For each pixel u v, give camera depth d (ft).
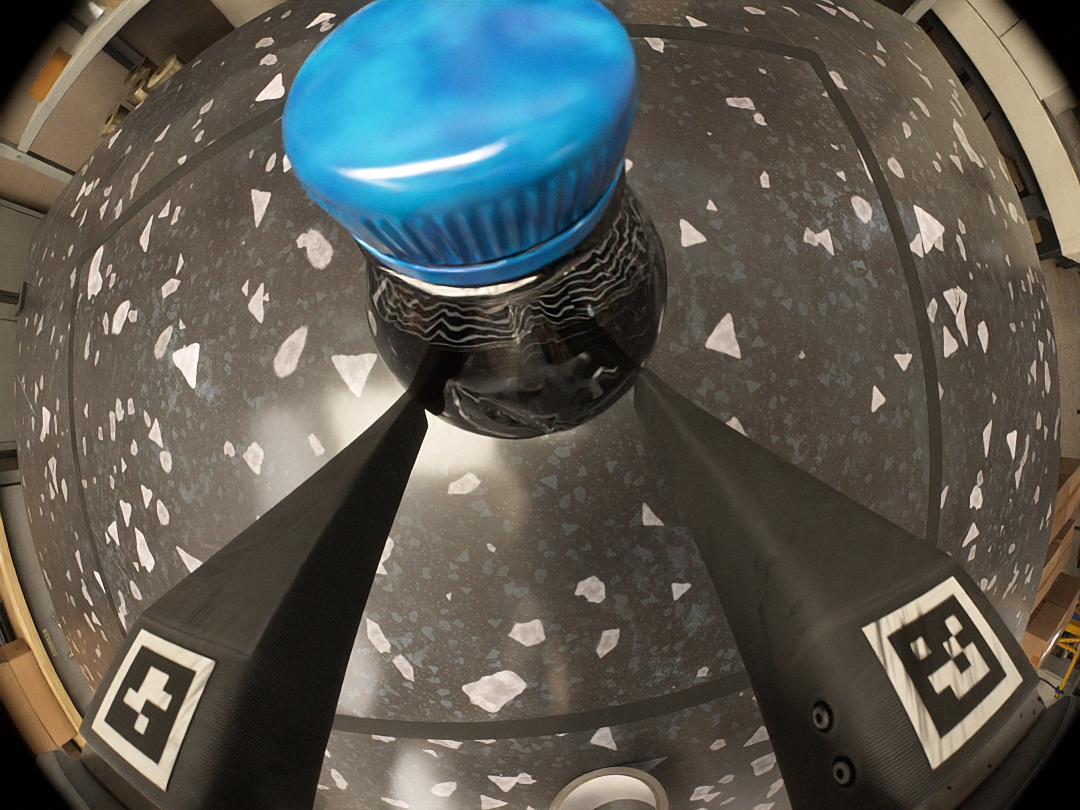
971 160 0.676
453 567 0.735
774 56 0.701
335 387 0.737
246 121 0.739
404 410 0.287
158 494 0.756
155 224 0.750
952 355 0.699
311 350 0.737
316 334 0.737
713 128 0.712
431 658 0.739
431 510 0.734
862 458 0.712
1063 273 2.962
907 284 0.701
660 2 0.707
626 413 0.724
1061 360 3.034
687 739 0.728
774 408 0.717
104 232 0.760
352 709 0.747
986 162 0.671
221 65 0.743
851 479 0.713
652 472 0.724
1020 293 0.678
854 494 0.713
